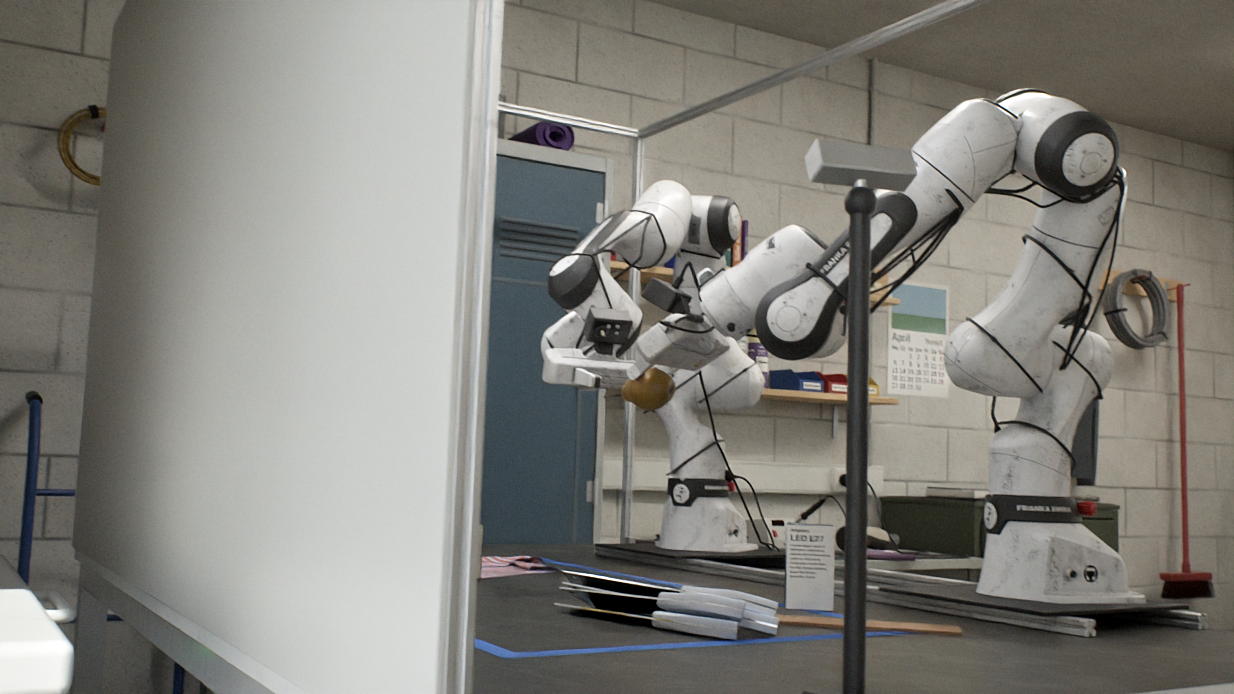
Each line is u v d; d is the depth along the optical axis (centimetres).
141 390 173.6
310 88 110.0
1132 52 418.0
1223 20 386.4
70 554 290.6
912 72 444.2
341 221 98.8
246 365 122.1
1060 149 148.2
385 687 81.9
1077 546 164.0
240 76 135.0
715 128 396.9
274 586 106.9
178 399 150.2
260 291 119.6
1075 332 164.4
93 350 220.6
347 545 91.0
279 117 118.7
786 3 384.4
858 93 430.0
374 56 94.9
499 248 304.3
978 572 379.6
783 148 410.9
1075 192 151.6
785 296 152.8
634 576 204.2
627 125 379.6
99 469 202.3
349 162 98.2
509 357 303.6
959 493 397.7
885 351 427.9
